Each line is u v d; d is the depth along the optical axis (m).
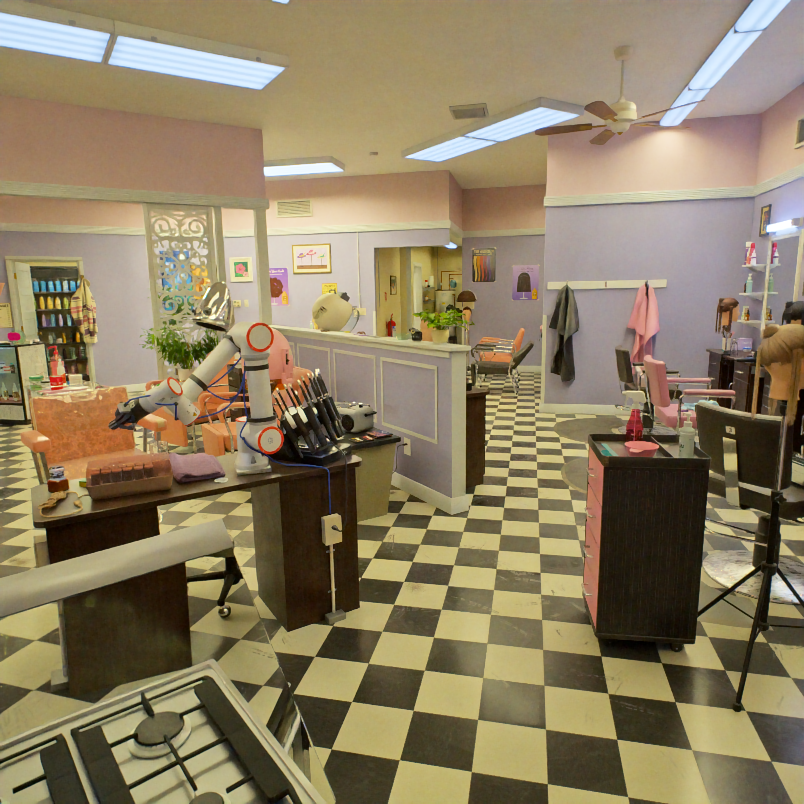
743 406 5.426
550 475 4.820
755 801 1.746
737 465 2.820
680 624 2.395
